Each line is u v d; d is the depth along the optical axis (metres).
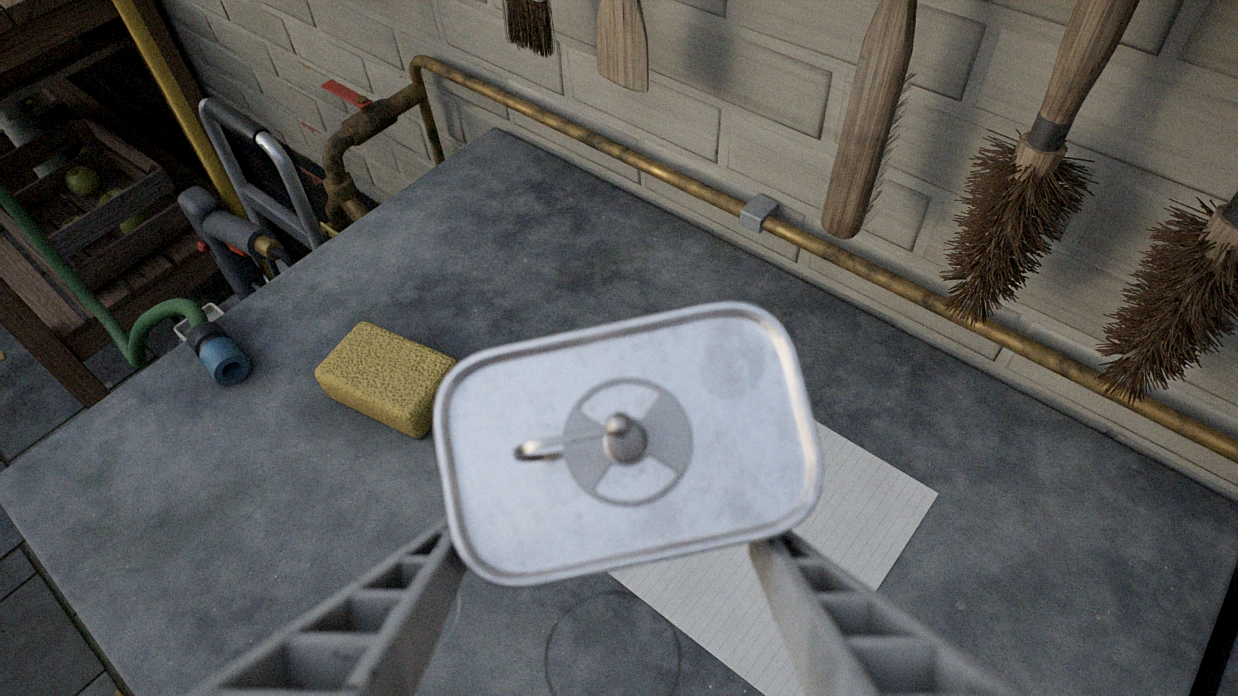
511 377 0.156
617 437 0.120
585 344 0.157
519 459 0.140
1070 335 0.595
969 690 0.102
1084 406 0.628
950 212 0.595
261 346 0.726
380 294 0.760
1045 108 0.420
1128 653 0.509
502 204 0.834
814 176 0.663
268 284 0.778
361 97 0.905
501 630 0.545
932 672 0.110
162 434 0.668
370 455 0.643
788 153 0.666
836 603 0.125
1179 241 0.424
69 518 0.620
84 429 0.676
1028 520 0.574
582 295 0.743
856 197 0.541
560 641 0.538
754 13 0.598
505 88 0.886
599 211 0.818
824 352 0.684
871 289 0.704
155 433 0.669
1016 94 0.501
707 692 0.511
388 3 0.931
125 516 0.618
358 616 0.125
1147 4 0.419
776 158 0.679
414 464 0.635
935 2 0.501
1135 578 0.541
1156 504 0.575
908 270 0.660
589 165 0.875
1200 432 0.538
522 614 0.551
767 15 0.591
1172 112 0.445
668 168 0.752
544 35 0.661
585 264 0.770
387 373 0.645
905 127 0.573
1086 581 0.542
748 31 0.615
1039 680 0.502
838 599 0.126
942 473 0.603
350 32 1.035
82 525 0.615
